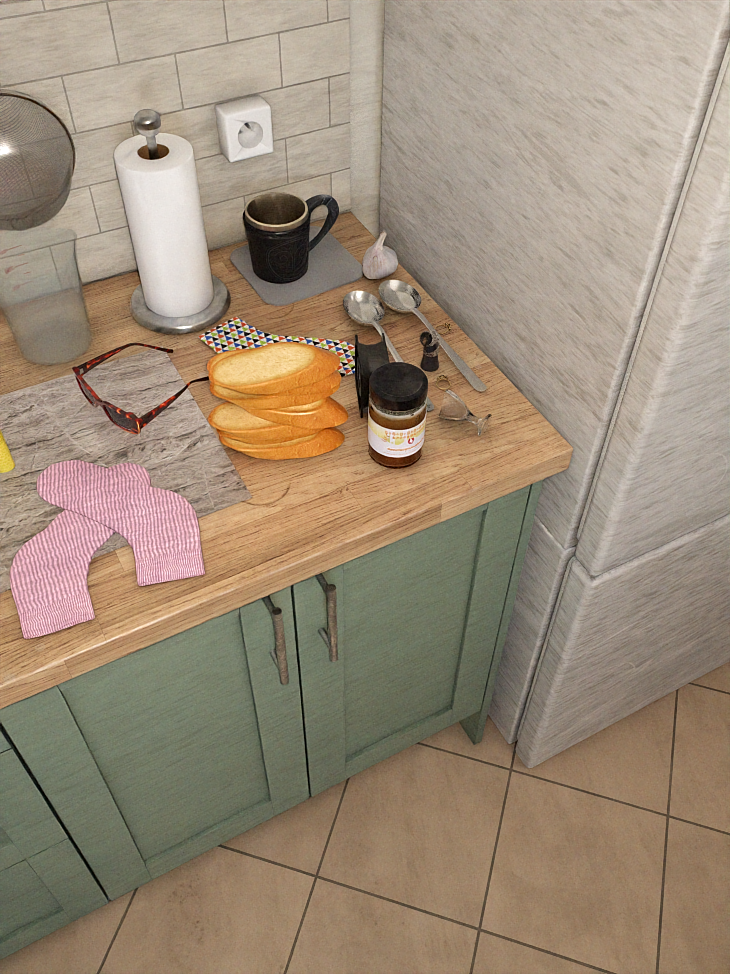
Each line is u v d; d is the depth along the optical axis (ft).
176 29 3.862
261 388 3.345
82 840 4.294
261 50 4.101
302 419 3.525
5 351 4.123
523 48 3.327
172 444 3.745
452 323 4.309
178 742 4.161
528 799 5.835
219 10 3.895
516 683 5.462
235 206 4.578
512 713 5.690
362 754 5.250
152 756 4.132
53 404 3.891
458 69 3.740
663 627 5.173
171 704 3.907
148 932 5.288
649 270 3.153
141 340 4.190
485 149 3.765
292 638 3.973
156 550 3.363
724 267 2.981
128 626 3.166
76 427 3.801
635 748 6.079
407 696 5.065
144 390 3.958
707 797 5.868
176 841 4.875
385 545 3.575
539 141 3.429
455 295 4.430
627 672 5.418
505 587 4.664
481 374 4.070
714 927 5.357
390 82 4.272
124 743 3.937
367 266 4.433
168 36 3.866
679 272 3.012
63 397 3.921
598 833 5.701
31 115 3.815
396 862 5.563
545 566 4.592
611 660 5.128
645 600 4.738
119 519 3.445
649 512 4.011
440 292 4.558
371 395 3.451
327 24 4.169
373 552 3.816
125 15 3.730
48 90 3.781
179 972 5.154
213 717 4.162
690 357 3.268
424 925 5.331
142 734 3.959
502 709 5.818
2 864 4.081
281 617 3.544
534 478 3.782
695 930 5.344
